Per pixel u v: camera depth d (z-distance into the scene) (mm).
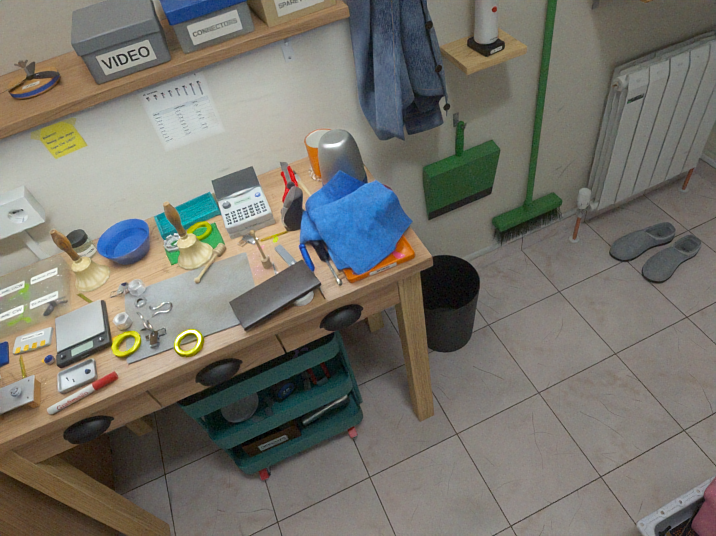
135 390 986
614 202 1949
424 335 1322
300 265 1076
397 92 1142
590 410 1628
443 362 1814
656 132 1752
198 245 1142
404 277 1085
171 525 1585
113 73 871
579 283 1944
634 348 1741
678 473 1471
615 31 1519
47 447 1029
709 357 1681
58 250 1275
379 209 1077
